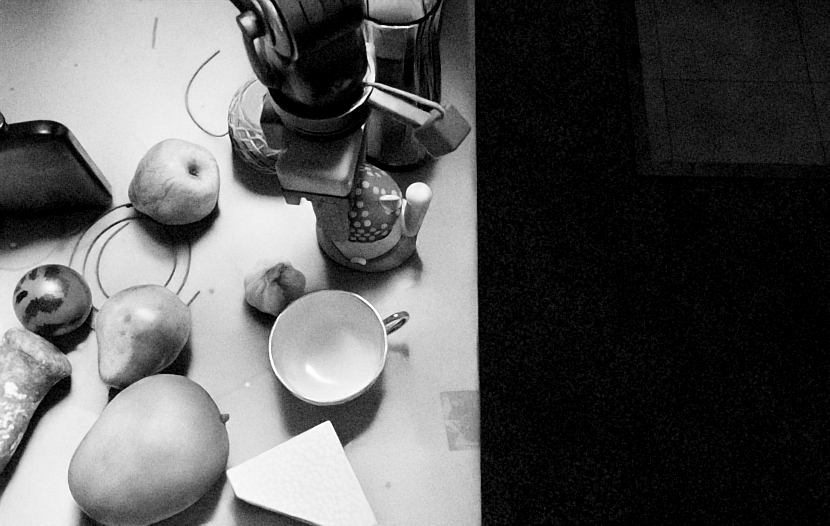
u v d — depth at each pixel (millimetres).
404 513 634
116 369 617
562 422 1407
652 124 1627
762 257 1523
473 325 694
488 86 1661
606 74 1678
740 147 1608
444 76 788
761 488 1363
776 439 1396
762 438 1396
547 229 1542
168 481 572
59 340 685
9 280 705
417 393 670
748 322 1474
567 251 1526
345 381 666
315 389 661
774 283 1506
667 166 1589
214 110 771
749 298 1497
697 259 1519
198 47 798
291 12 420
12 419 612
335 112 500
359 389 657
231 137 713
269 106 546
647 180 1581
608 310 1479
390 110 505
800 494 1359
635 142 1608
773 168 1589
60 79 783
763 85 1664
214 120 767
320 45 447
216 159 751
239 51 797
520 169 1592
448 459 650
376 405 666
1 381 612
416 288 705
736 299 1490
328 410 664
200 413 592
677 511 1353
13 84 780
